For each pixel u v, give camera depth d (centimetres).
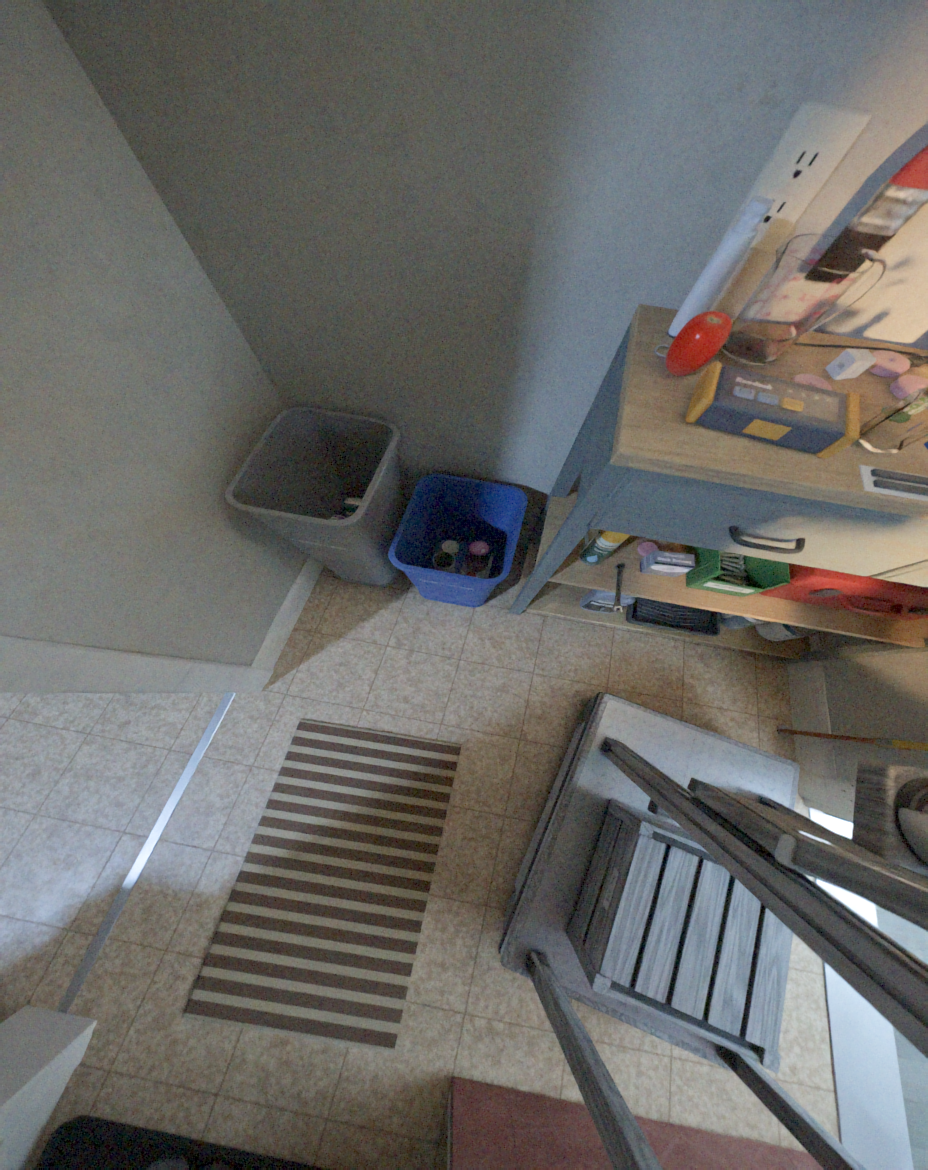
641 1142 40.6
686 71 33.5
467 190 44.2
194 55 37.9
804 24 30.4
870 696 96.7
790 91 33.5
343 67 36.9
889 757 89.0
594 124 37.5
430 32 34.0
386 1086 79.5
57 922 87.5
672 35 31.9
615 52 33.2
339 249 53.0
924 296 46.0
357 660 116.0
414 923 90.4
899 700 90.2
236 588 88.8
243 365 72.6
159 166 47.4
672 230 44.3
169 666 72.8
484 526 119.8
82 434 49.6
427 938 89.7
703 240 44.7
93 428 50.6
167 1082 78.1
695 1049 72.2
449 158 41.8
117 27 37.1
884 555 49.5
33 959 84.7
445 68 35.8
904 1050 86.0
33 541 47.5
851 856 40.8
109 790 98.7
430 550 126.6
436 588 105.3
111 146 44.4
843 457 41.0
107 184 45.0
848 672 103.9
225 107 41.2
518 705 113.0
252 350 73.5
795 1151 77.7
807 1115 58.1
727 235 38.0
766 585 79.8
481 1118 72.8
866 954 29.7
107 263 47.1
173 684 75.9
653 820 81.8
